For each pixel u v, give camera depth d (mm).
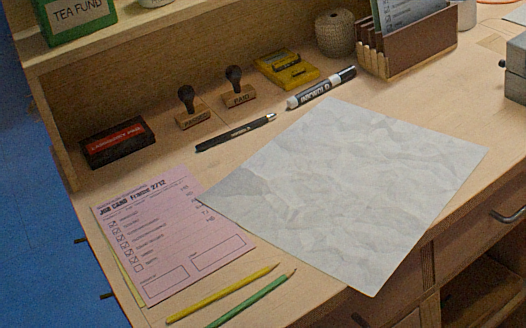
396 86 947
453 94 921
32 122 2400
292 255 621
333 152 794
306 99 905
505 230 857
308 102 909
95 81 812
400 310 718
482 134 824
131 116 870
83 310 1484
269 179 741
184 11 763
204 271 589
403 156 784
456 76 970
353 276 594
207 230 649
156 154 784
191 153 789
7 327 1363
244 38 996
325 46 1015
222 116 874
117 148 770
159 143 808
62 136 788
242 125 835
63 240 1748
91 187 709
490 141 809
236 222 664
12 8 691
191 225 655
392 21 951
